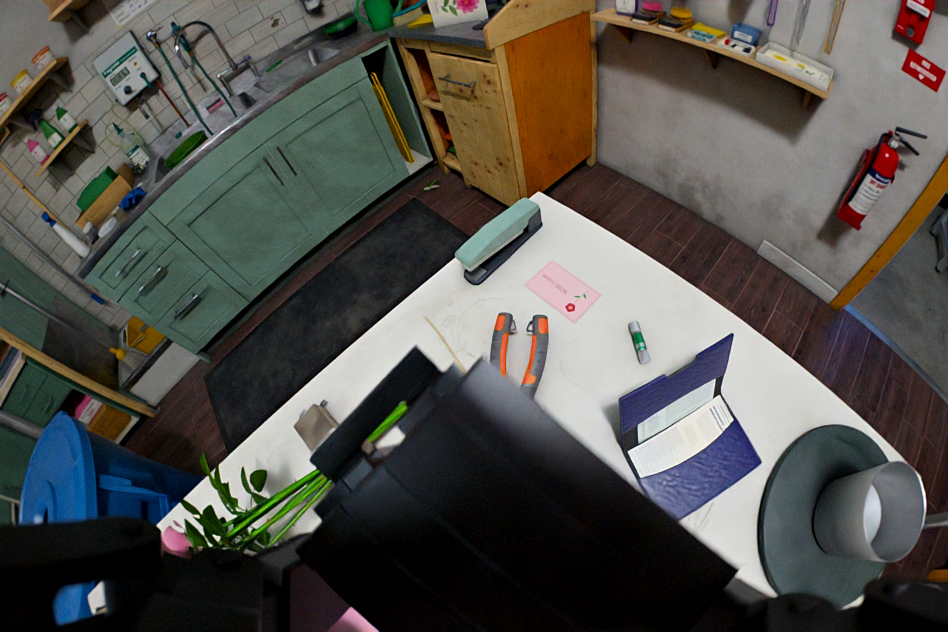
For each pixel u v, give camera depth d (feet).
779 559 0.776
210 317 5.160
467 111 4.574
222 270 4.890
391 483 0.178
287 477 1.344
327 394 1.527
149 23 3.168
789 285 4.151
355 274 5.851
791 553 0.771
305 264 6.194
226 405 4.992
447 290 1.695
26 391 2.874
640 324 1.410
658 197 5.472
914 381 2.806
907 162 1.915
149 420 5.167
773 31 2.368
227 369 5.378
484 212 6.014
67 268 4.083
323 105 4.548
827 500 0.765
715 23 2.830
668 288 1.465
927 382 2.695
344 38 4.911
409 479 0.178
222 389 5.177
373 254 6.008
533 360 1.340
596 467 0.175
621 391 1.286
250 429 4.682
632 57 4.064
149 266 3.960
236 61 4.629
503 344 1.398
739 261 4.545
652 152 5.044
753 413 1.107
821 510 0.770
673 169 4.941
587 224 1.740
